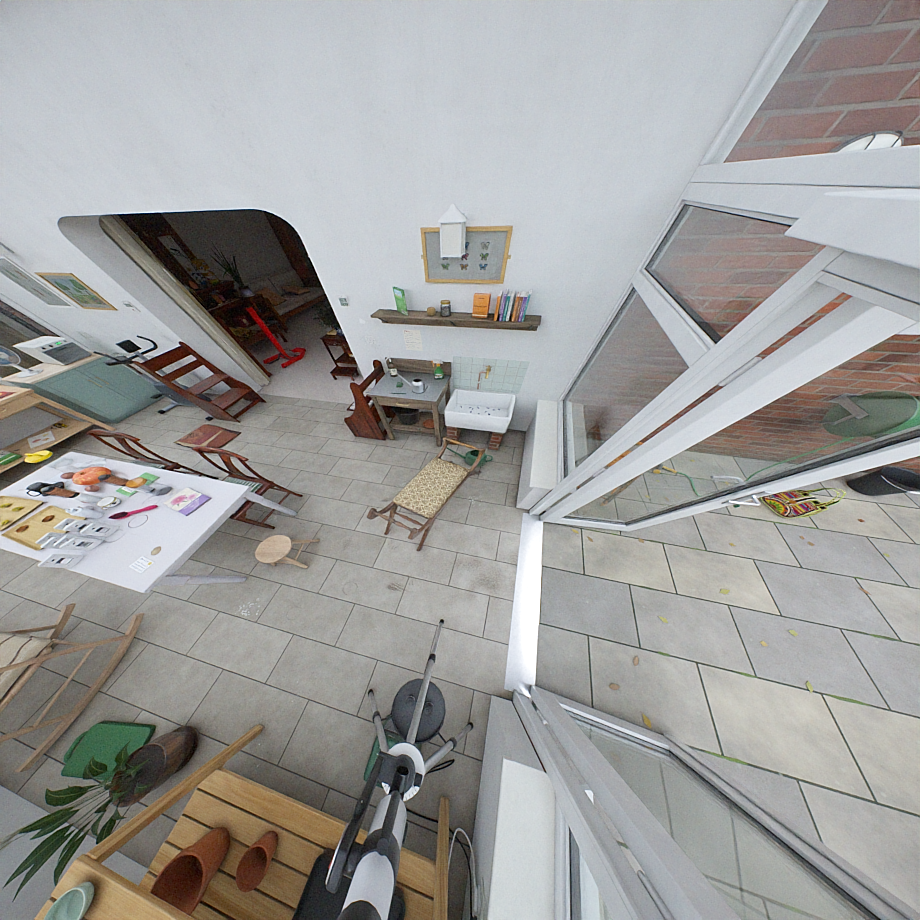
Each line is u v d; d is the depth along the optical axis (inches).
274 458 105.93
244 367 133.11
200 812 39.80
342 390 139.94
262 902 34.56
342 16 34.11
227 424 122.80
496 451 104.15
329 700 55.08
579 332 66.63
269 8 34.68
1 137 54.42
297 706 54.62
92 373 113.95
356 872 18.31
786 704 52.22
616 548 75.30
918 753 47.30
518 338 71.90
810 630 60.38
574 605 65.64
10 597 71.95
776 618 62.22
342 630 63.74
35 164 57.72
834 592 65.56
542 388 87.16
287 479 97.93
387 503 88.88
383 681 56.89
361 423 101.14
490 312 66.76
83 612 68.64
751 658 57.31
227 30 36.90
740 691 53.76
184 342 105.70
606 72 33.79
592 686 55.10
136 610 68.52
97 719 54.34
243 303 165.54
